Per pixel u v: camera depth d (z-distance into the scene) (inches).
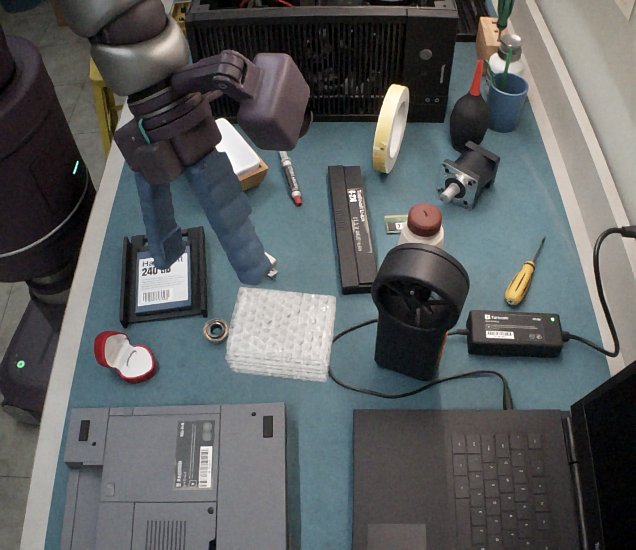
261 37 31.38
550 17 36.62
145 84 19.27
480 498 23.60
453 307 22.02
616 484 21.46
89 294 30.33
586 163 31.17
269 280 30.39
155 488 23.86
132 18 18.12
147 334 28.95
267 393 27.26
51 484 25.23
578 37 32.54
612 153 29.74
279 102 19.07
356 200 32.05
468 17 42.35
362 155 34.80
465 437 24.98
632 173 27.69
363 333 28.73
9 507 58.10
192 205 33.10
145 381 27.66
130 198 33.55
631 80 26.79
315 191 33.39
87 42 100.02
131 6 17.80
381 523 23.26
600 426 23.03
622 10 26.58
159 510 23.40
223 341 28.64
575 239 31.54
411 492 23.87
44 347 58.46
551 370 27.52
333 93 34.62
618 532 20.77
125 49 18.46
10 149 33.86
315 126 36.19
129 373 27.26
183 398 27.20
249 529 23.00
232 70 18.20
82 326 29.35
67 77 94.66
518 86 34.56
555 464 24.25
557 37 35.83
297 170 34.26
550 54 35.20
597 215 30.21
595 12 29.81
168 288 29.65
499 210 32.51
